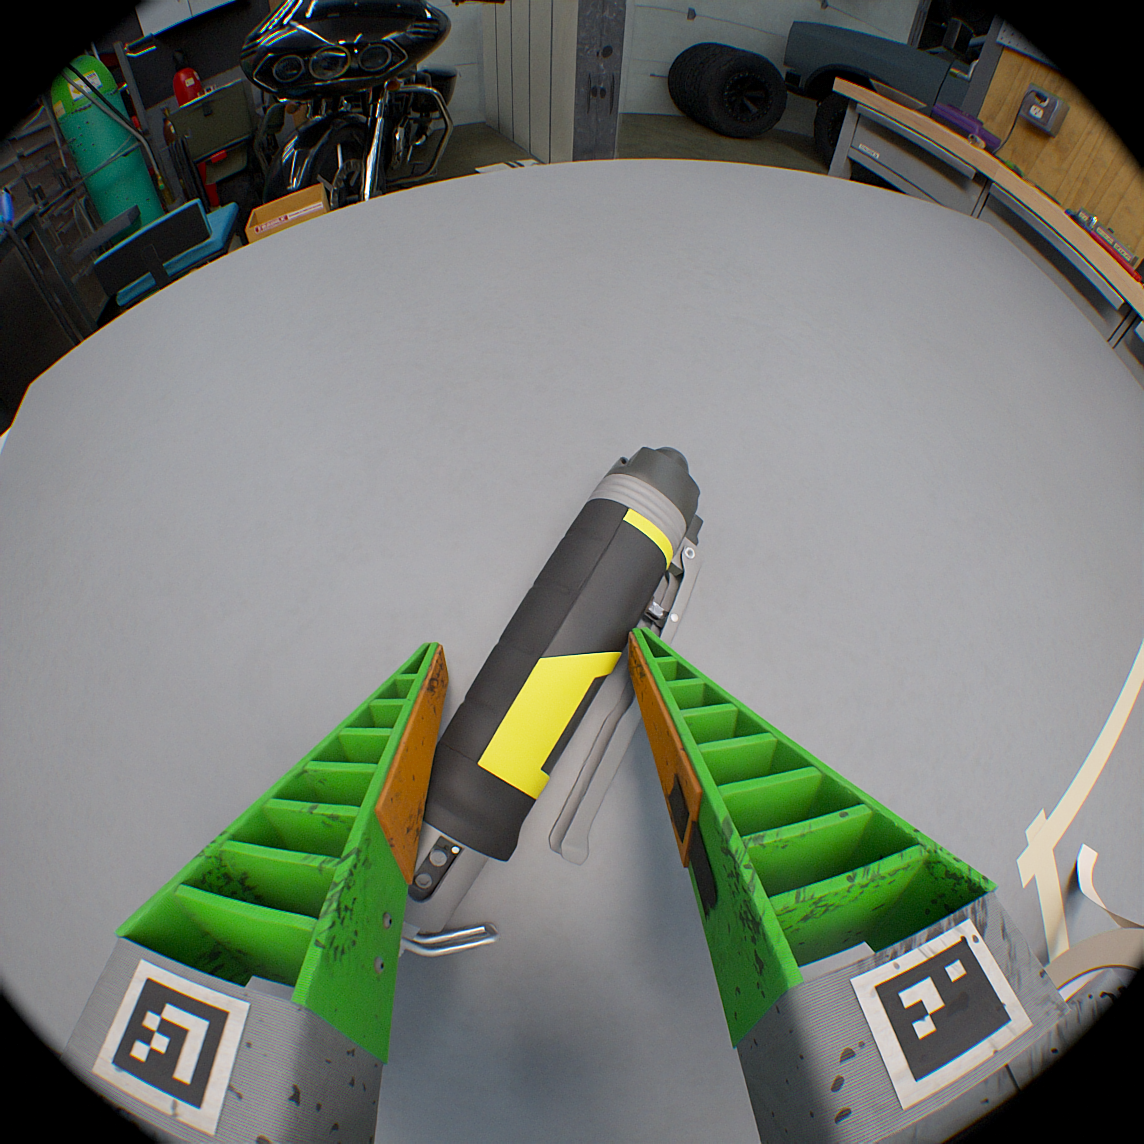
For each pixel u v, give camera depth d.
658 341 0.208
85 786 0.113
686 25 1.994
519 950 0.109
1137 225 0.321
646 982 0.104
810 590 0.157
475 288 0.225
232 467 0.176
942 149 0.468
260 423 0.186
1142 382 0.329
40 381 0.226
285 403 0.191
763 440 0.184
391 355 0.202
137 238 0.681
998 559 0.165
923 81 1.265
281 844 0.067
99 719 0.126
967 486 0.182
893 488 0.178
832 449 0.185
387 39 0.673
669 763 0.087
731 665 0.146
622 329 0.211
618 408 0.189
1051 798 0.116
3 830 0.092
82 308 0.854
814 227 0.289
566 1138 0.075
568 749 0.135
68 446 0.188
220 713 0.133
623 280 0.230
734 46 2.189
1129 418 0.252
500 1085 0.086
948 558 0.164
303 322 0.217
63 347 1.159
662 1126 0.076
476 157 2.120
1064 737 0.127
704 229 0.266
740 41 2.137
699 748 0.079
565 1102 0.083
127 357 0.220
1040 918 0.092
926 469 0.184
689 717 0.089
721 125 2.467
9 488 0.176
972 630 0.150
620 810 0.127
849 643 0.149
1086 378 0.264
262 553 0.159
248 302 0.231
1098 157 0.314
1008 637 0.149
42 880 0.089
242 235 1.089
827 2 1.630
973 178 0.465
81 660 0.136
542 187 0.290
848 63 1.616
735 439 0.184
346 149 1.137
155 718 0.130
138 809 0.114
